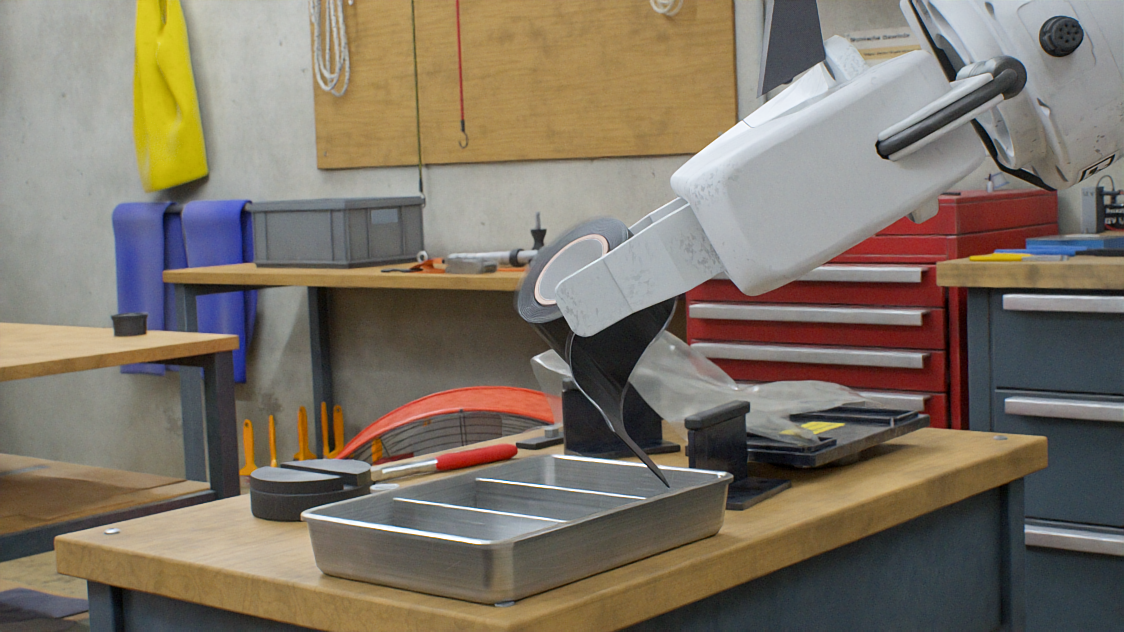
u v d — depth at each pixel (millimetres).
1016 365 2825
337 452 4708
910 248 3165
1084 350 2747
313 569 1098
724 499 1145
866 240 3223
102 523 2556
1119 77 483
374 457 4261
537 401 2586
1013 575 1471
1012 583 1470
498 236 4436
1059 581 2812
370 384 4798
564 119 4239
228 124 5087
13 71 5785
